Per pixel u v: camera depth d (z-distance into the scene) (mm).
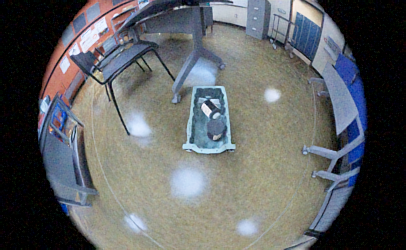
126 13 1434
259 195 477
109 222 261
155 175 579
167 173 587
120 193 485
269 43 1586
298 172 486
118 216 355
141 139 697
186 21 619
